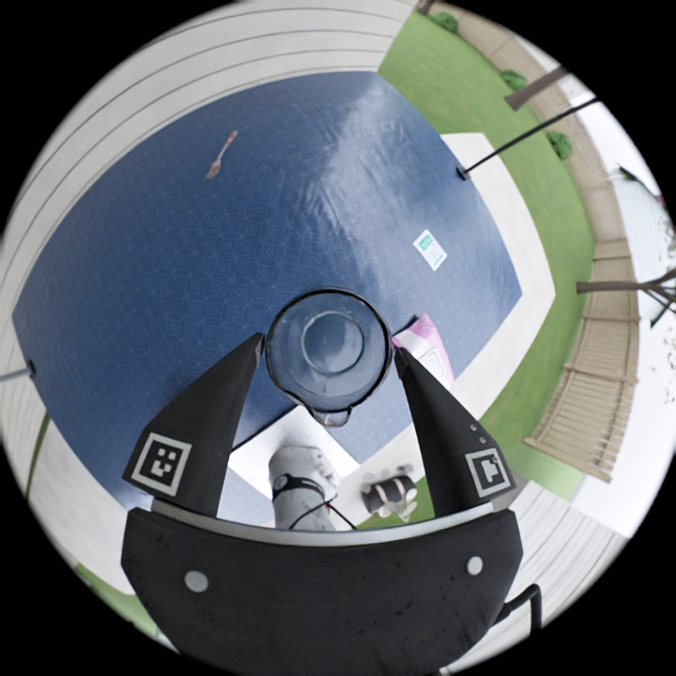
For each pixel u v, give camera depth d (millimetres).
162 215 354
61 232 224
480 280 627
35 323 214
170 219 363
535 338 2238
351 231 491
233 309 437
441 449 70
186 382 419
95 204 265
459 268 594
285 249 454
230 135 364
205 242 400
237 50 213
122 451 362
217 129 349
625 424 1068
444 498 59
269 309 459
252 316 451
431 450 76
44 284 221
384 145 486
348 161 465
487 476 56
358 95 437
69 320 283
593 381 2052
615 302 2315
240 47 205
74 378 299
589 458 1344
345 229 486
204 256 404
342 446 543
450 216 571
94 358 327
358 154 470
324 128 432
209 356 431
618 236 2779
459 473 59
